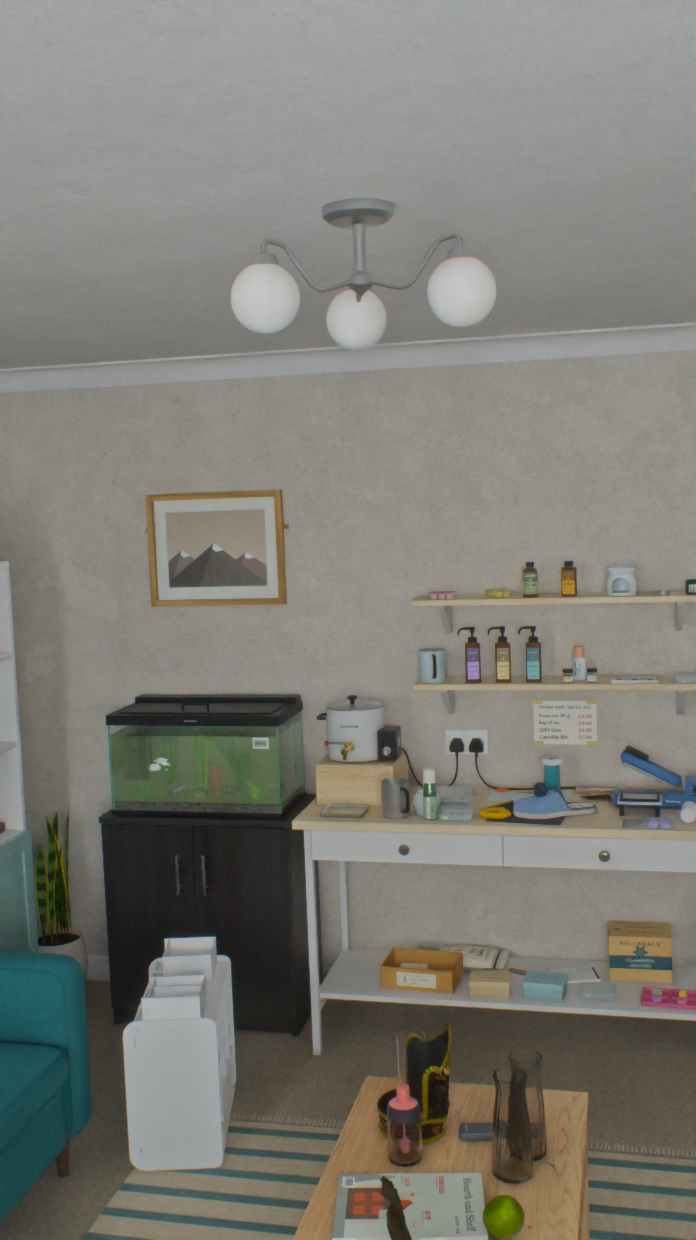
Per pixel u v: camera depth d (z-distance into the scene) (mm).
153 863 4109
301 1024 4122
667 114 1652
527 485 4075
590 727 4110
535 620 4116
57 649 4531
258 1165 3293
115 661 4483
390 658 4245
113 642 4477
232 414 4281
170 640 4425
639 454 3982
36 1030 3173
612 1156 3272
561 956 4219
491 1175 2403
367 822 3788
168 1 1217
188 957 3540
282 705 4168
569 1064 3807
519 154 1823
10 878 3971
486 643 4163
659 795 3781
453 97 1547
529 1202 2307
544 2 1255
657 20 1315
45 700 4565
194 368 4273
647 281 3012
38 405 4445
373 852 3803
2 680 4043
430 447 4135
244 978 4078
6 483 4507
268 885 4023
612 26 1328
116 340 3730
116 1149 3407
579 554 4060
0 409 4481
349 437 4195
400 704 4255
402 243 2441
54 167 1798
